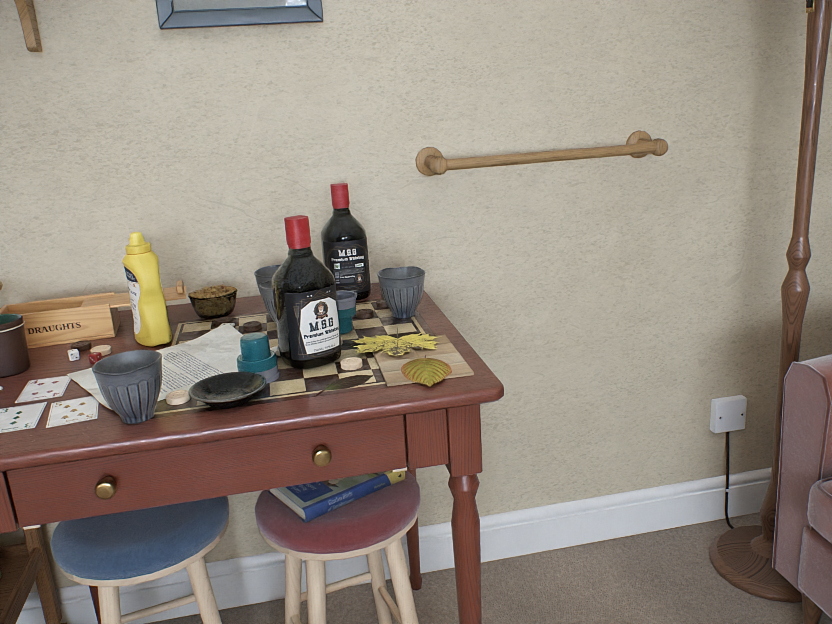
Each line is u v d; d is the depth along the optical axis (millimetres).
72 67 1394
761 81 1681
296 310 1113
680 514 1947
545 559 1862
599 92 1612
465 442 1085
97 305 1336
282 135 1504
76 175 1446
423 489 1789
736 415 1886
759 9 1634
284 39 1456
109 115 1429
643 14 1585
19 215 1445
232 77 1455
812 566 1427
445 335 1247
